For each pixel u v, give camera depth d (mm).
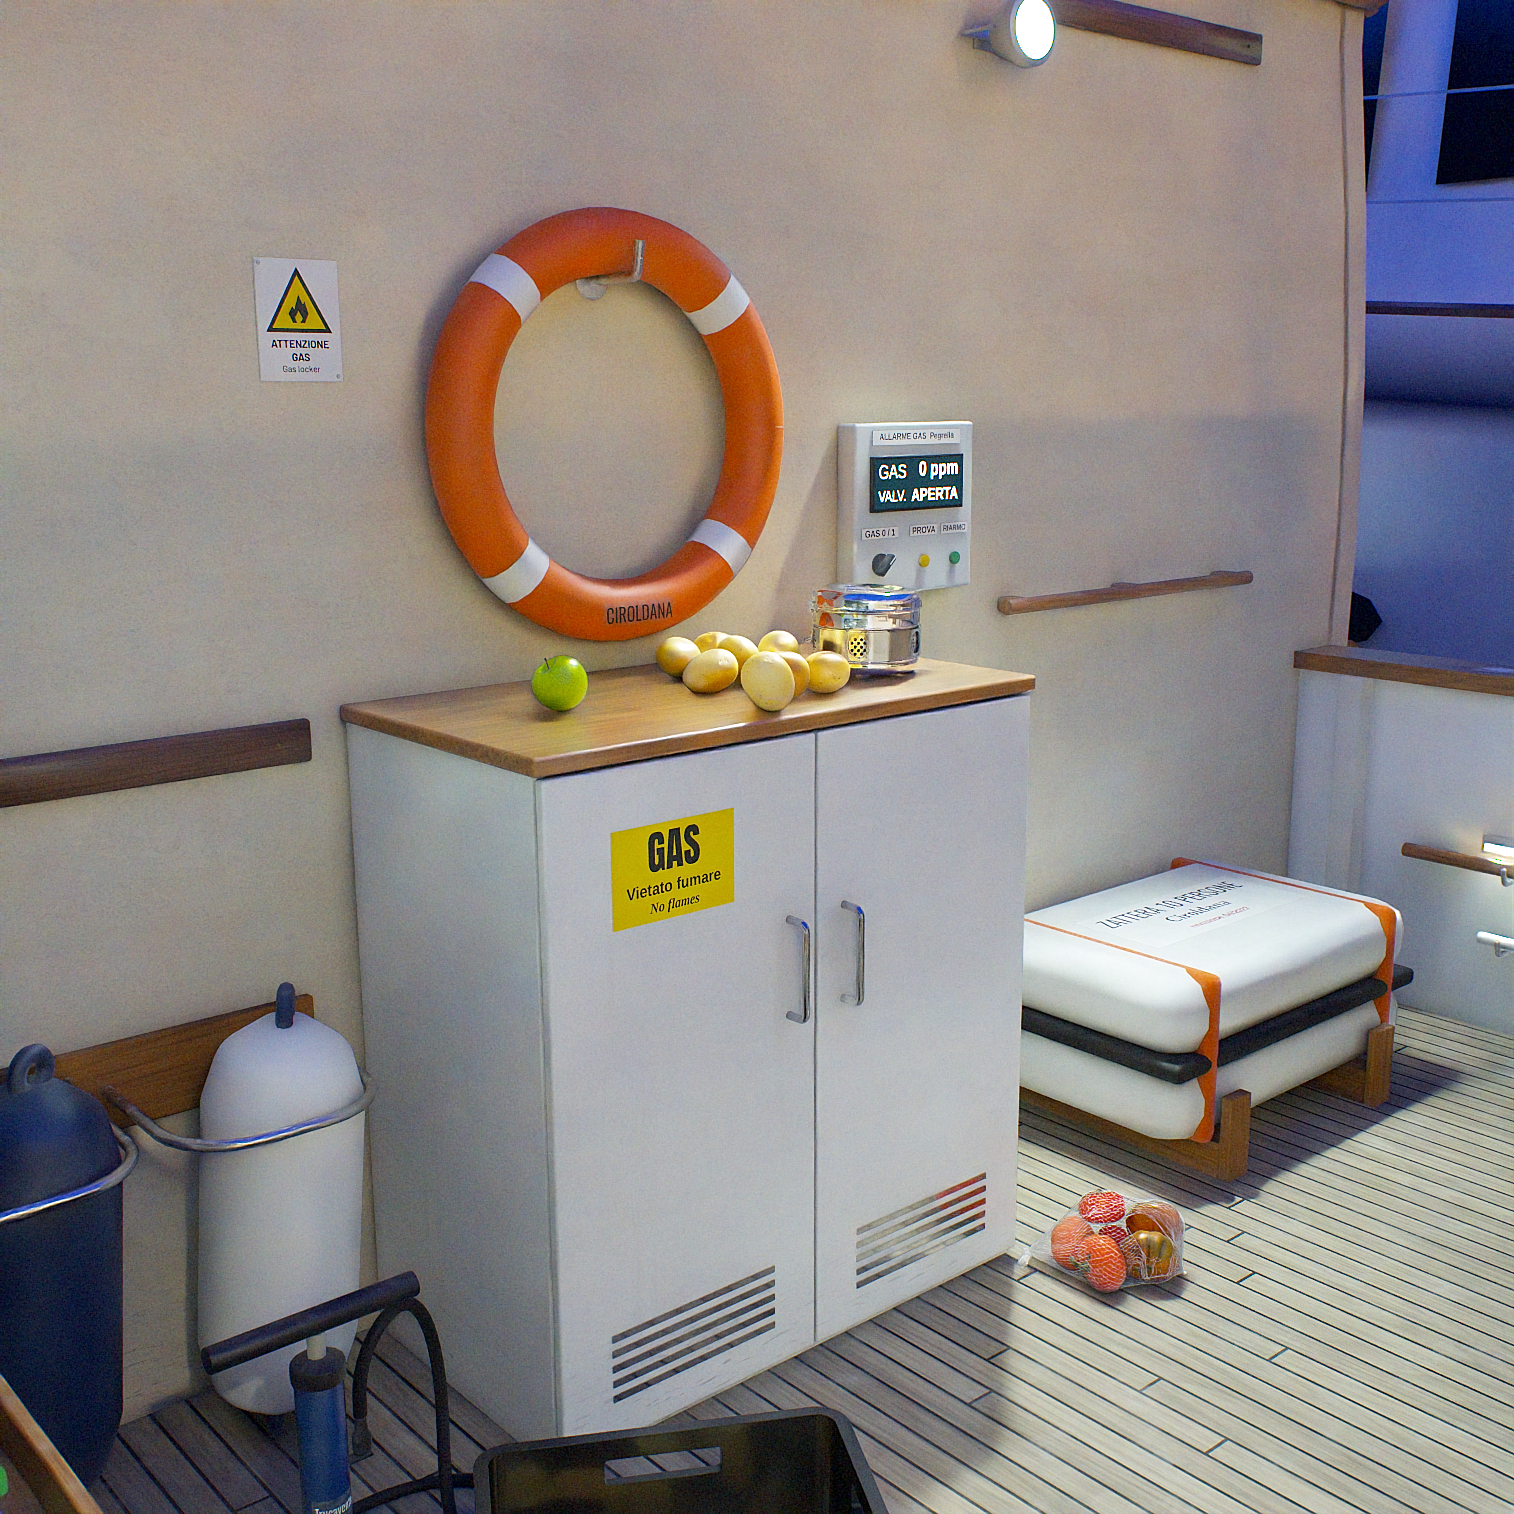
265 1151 2126
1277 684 3969
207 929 2320
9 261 2023
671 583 2628
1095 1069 3106
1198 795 3828
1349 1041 3333
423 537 2443
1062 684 3448
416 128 2337
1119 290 3372
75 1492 1007
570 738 2135
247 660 2297
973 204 3067
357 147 2286
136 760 2202
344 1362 1899
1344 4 3720
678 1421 2352
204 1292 2209
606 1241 2207
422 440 2418
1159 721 3686
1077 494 3385
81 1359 2007
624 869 2129
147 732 2222
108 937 2231
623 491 2660
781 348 2825
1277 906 3384
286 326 2257
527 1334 2243
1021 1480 2220
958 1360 2497
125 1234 2311
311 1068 2147
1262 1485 2208
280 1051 2147
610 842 2109
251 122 2187
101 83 2060
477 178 2410
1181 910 3361
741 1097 2326
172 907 2282
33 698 2121
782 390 2841
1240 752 3912
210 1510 2169
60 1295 1969
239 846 2332
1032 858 3472
